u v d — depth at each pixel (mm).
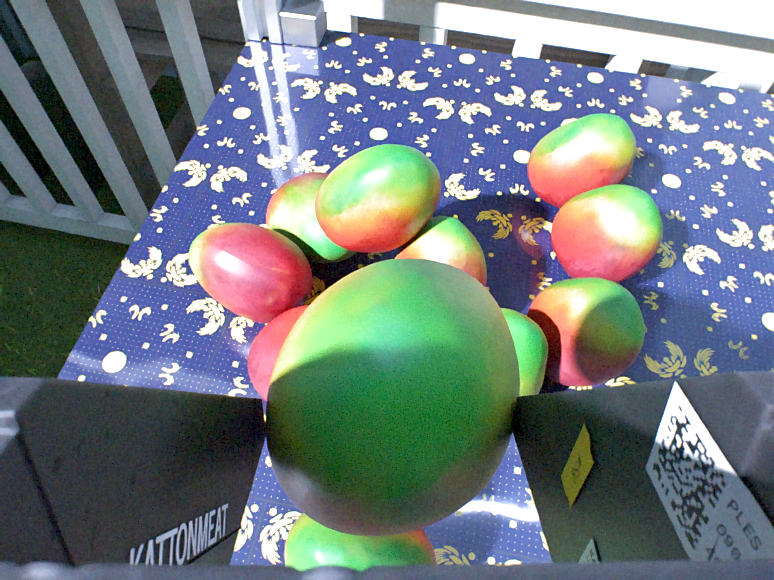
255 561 338
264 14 602
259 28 609
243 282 370
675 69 1397
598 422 83
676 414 59
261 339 358
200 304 435
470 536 348
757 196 508
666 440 62
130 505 66
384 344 108
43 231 1488
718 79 700
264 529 348
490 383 122
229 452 108
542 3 646
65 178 1190
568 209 423
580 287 358
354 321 112
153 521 73
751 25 611
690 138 549
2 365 1274
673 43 674
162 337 419
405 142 537
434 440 111
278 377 121
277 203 425
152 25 1264
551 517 107
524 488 364
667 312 439
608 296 342
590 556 85
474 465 121
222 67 1196
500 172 518
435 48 620
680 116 566
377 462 108
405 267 129
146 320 427
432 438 111
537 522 353
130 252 461
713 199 505
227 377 403
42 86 1283
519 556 342
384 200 335
